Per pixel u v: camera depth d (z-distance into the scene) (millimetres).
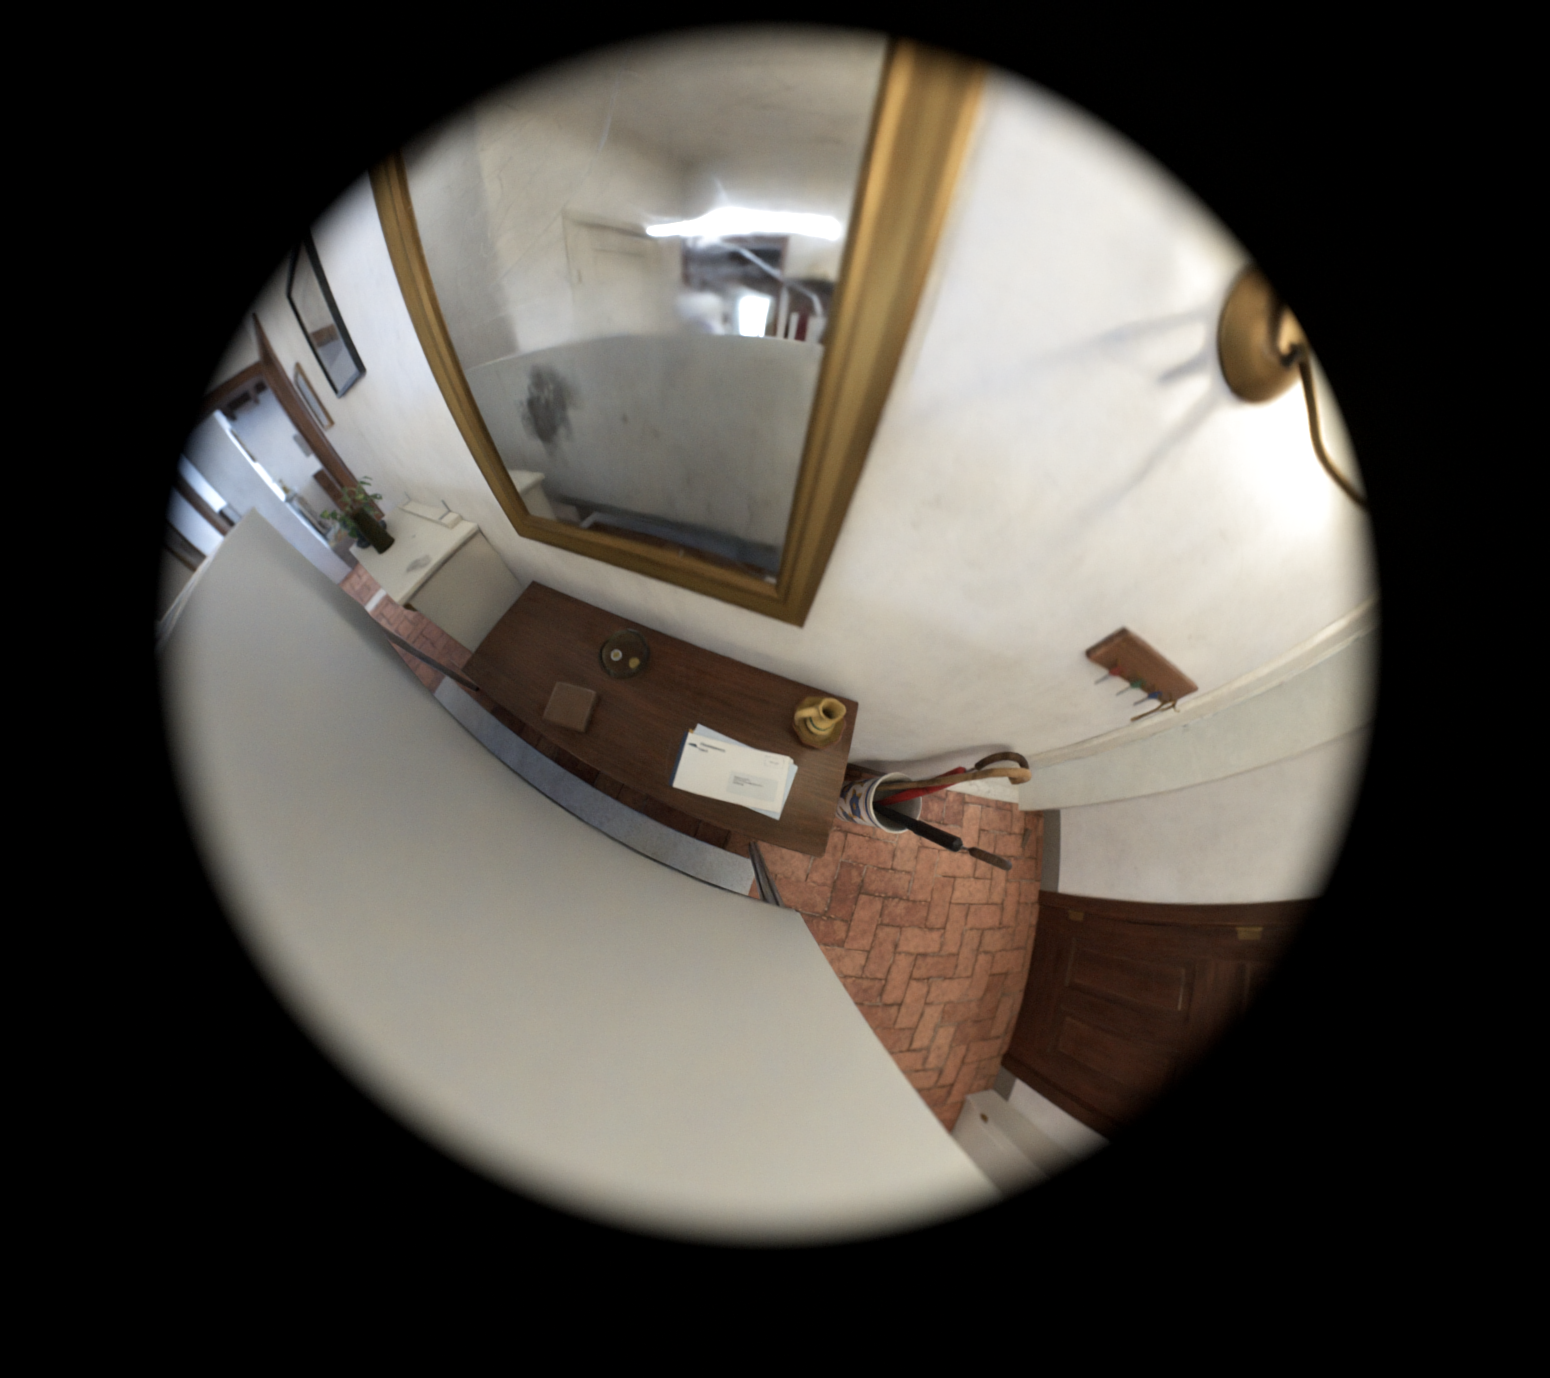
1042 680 339
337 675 162
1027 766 495
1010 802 1196
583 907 178
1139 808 604
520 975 72
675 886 325
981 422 150
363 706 178
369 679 241
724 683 591
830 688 596
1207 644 141
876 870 1009
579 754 466
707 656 620
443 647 1269
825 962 216
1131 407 80
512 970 72
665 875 350
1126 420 88
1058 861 889
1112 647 220
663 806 1083
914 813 790
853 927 859
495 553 621
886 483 222
